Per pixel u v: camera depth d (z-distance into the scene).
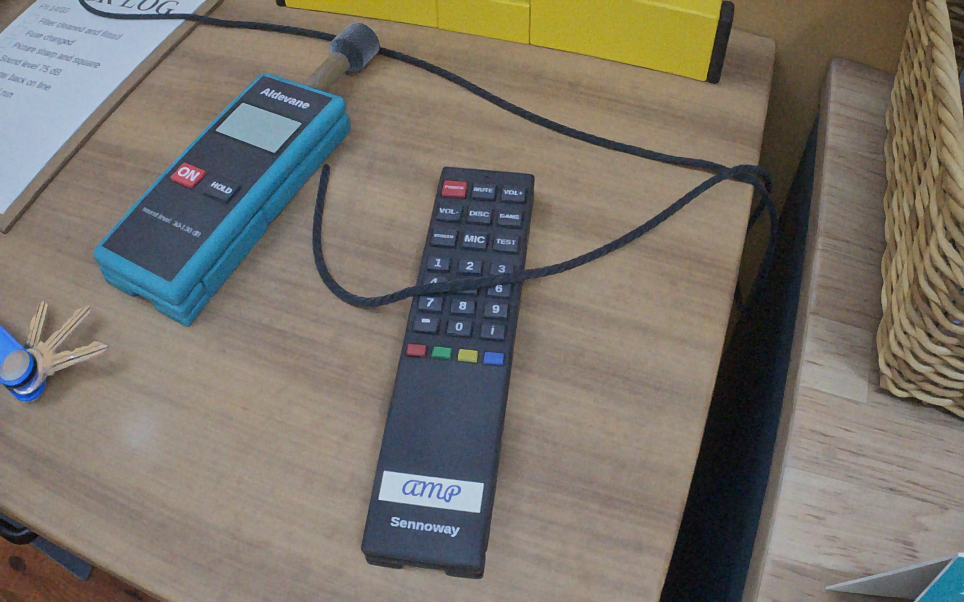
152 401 0.359
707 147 0.450
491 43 0.504
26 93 0.485
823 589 0.306
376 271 0.401
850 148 0.453
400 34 0.510
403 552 0.301
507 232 0.389
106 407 0.357
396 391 0.341
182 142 0.457
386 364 0.371
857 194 0.431
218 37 0.516
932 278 0.291
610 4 0.459
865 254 0.407
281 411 0.357
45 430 0.349
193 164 0.408
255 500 0.332
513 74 0.486
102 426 0.351
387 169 0.441
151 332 0.381
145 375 0.367
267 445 0.347
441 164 0.442
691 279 0.398
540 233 0.414
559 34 0.488
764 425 0.446
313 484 0.337
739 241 0.412
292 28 0.511
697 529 0.600
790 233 0.552
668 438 0.349
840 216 0.422
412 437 0.329
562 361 0.372
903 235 0.350
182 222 0.385
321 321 0.384
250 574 0.313
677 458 0.343
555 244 0.410
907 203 0.354
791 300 0.474
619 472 0.340
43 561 1.135
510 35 0.500
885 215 0.414
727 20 0.442
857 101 0.478
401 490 0.315
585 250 0.408
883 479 0.334
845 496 0.330
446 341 0.355
